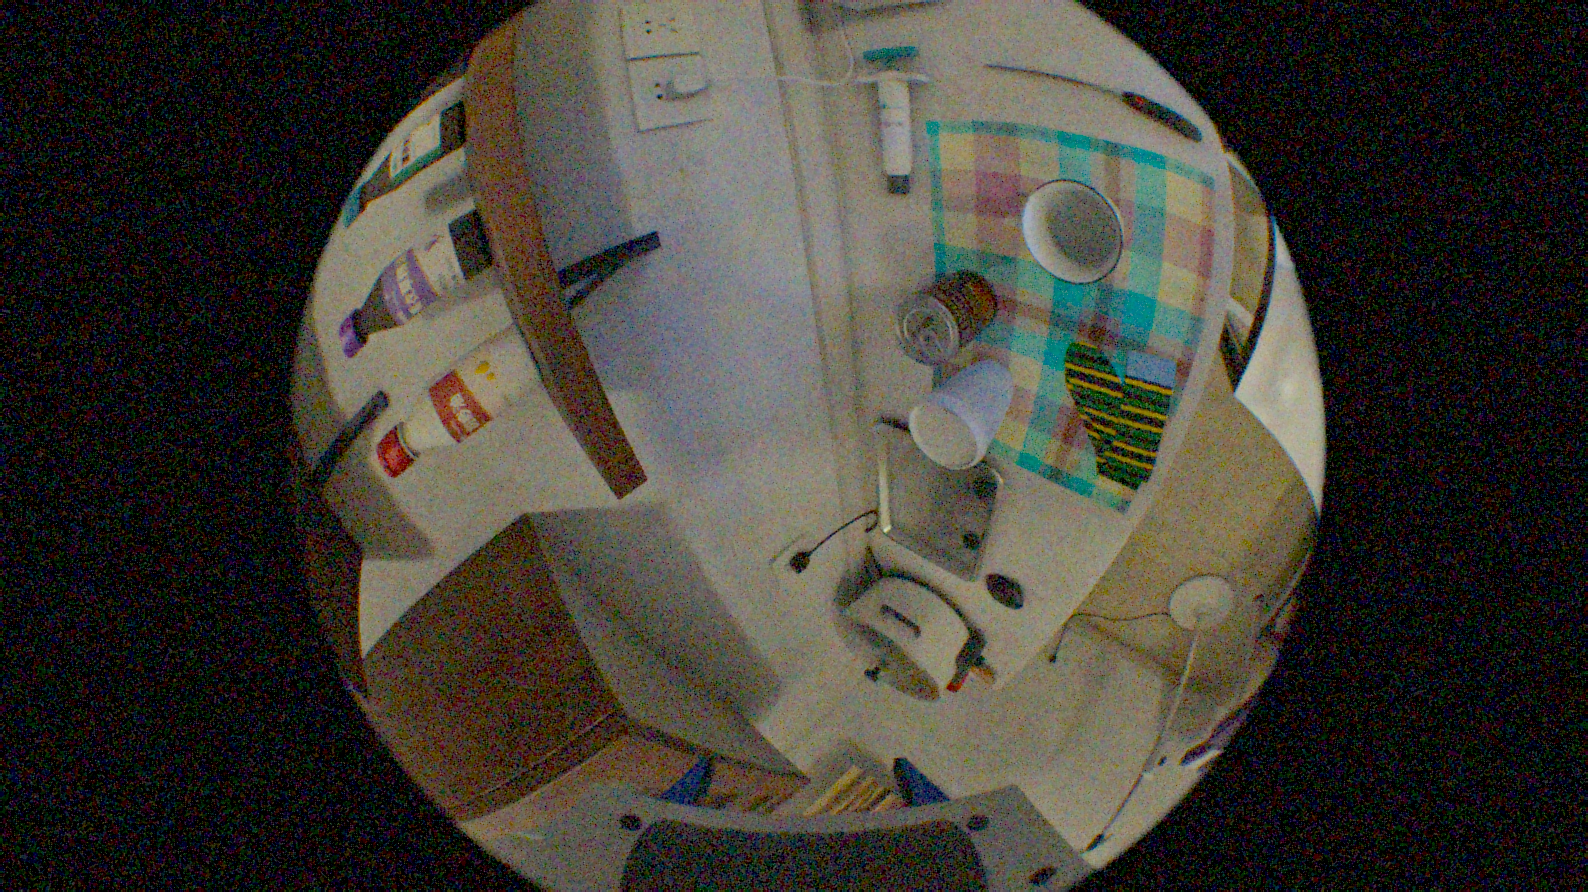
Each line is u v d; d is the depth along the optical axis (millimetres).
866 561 988
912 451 644
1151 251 232
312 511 87
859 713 1508
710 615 641
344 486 168
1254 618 595
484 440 291
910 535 782
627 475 206
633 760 194
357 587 151
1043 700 1343
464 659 209
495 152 90
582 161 253
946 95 279
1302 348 117
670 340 406
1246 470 669
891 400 621
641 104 252
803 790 1242
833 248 496
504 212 108
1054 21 125
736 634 724
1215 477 794
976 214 353
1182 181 160
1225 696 765
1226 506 776
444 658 206
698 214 363
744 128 345
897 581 856
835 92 356
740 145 353
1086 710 1221
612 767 181
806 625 935
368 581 197
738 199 387
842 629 864
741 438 540
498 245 114
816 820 71
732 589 657
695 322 419
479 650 218
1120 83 137
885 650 739
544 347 148
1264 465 591
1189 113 88
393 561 227
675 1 187
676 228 354
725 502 565
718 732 420
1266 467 583
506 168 98
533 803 133
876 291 520
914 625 707
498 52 52
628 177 292
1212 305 203
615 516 436
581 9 133
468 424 174
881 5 214
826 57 323
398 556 232
